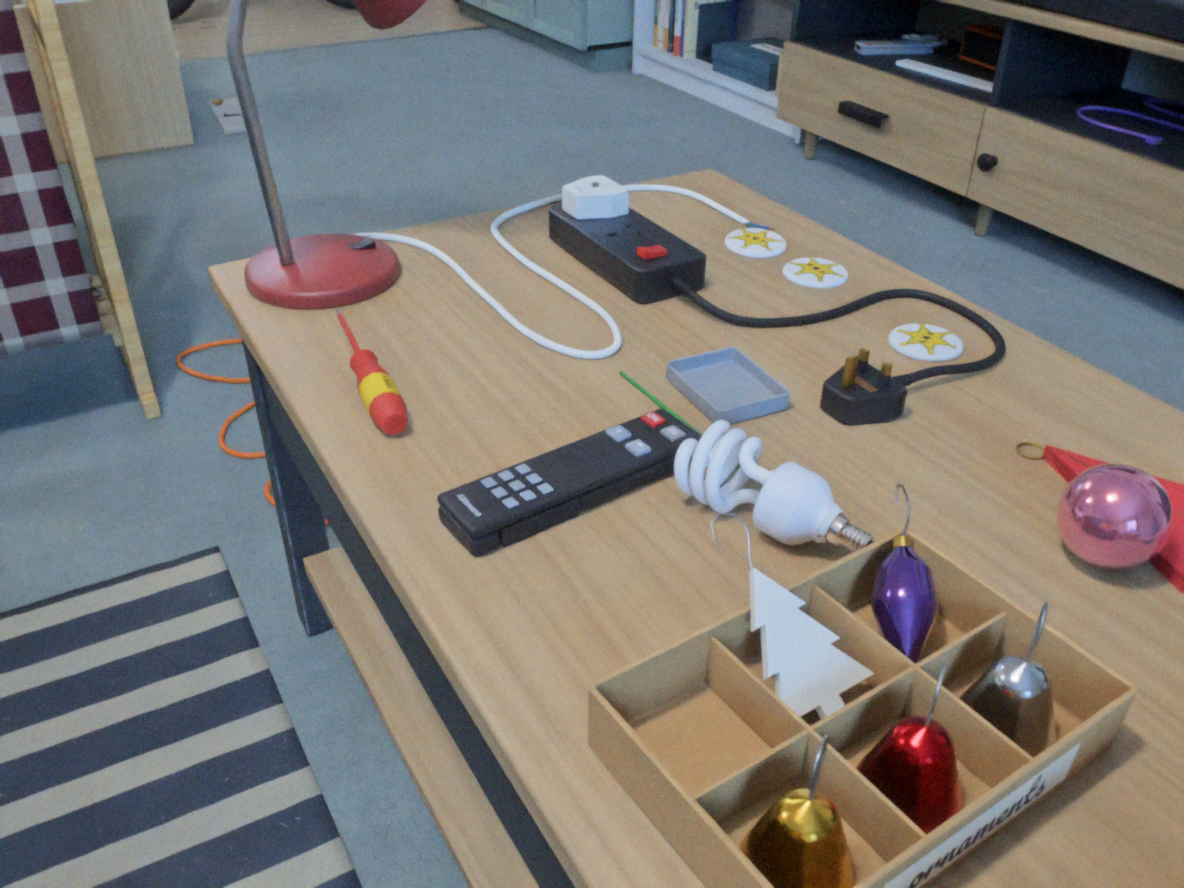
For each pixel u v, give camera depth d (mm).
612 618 537
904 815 397
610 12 3028
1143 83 2029
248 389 1543
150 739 989
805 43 2300
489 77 3066
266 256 880
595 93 2925
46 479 1347
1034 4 1754
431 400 717
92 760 966
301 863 879
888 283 883
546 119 2709
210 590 1167
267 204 823
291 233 2049
